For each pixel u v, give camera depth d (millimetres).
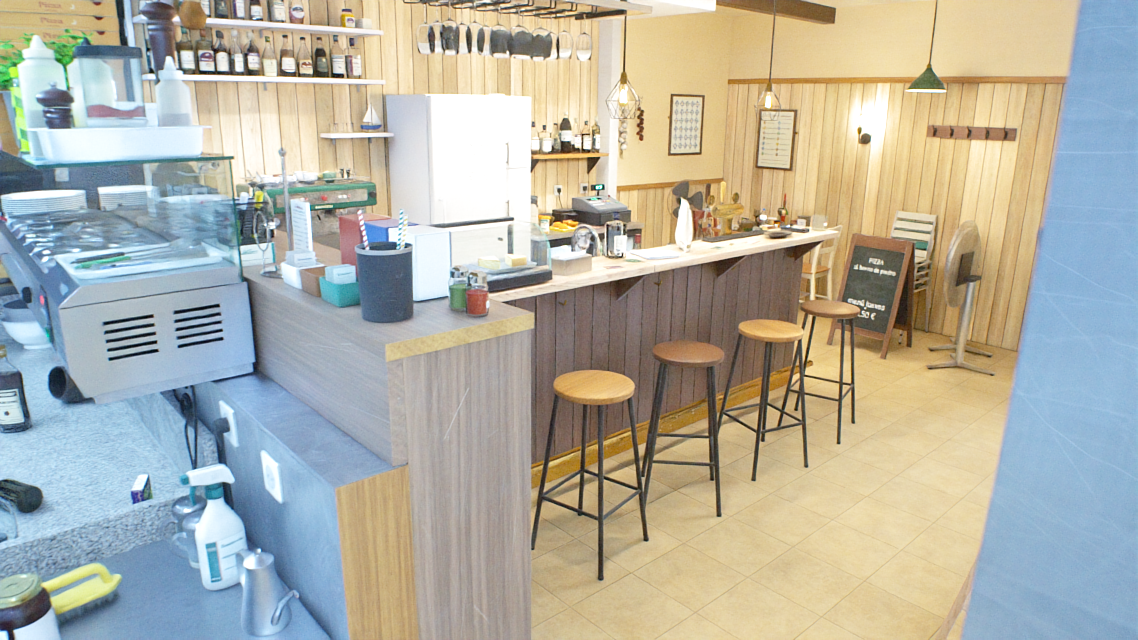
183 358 1633
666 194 7260
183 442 1869
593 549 3172
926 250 6194
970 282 5285
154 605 1435
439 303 1507
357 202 4558
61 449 2083
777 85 7118
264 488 1537
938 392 5019
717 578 2980
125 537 1637
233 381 1704
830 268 6773
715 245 4094
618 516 3435
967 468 3927
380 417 1308
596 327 3715
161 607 1430
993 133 5745
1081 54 310
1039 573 360
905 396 4942
